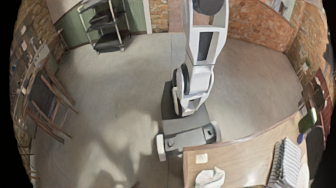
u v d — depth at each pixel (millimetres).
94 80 1349
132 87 1274
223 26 311
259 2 1227
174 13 2621
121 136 928
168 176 738
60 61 1808
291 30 1278
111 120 1018
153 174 745
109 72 1432
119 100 1166
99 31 1849
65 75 1450
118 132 949
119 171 727
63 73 1492
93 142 845
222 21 310
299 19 866
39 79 359
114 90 1247
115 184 644
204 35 352
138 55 1622
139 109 1108
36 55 654
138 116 1062
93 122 979
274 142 201
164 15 1747
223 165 207
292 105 932
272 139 210
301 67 1063
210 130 731
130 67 1474
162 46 1735
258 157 194
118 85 1293
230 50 1703
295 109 865
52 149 575
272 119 910
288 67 1538
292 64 1590
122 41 1584
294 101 963
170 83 1064
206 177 189
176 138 745
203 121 855
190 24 284
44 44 907
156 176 736
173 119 875
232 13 1594
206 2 251
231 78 1334
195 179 196
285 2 1351
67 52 1953
